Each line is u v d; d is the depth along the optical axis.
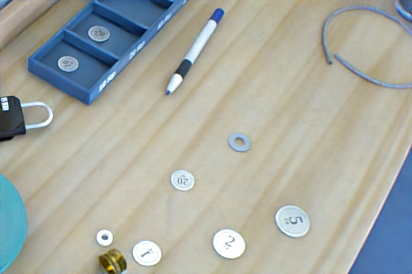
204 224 0.629
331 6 0.804
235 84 0.727
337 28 0.782
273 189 0.651
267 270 0.602
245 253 0.612
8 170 0.661
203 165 0.666
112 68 0.713
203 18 0.784
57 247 0.615
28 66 0.726
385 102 0.717
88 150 0.675
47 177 0.657
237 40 0.765
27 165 0.665
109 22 0.770
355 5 0.801
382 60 0.754
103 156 0.671
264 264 0.605
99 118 0.698
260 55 0.752
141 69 0.736
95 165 0.665
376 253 1.648
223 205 0.641
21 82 0.724
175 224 0.629
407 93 0.726
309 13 0.795
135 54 0.744
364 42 0.770
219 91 0.721
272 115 0.703
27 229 0.625
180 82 0.720
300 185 0.654
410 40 0.777
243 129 0.692
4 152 0.673
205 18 0.784
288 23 0.784
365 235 0.622
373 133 0.692
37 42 0.757
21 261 0.607
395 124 0.700
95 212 0.636
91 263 0.606
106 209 0.638
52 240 0.619
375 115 0.706
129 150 0.676
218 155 0.673
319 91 0.724
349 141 0.685
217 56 0.749
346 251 0.612
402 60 0.756
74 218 0.632
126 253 0.612
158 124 0.694
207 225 0.628
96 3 0.769
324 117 0.703
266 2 0.803
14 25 0.743
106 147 0.677
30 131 0.688
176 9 0.779
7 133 0.670
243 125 0.695
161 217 0.633
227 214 0.635
